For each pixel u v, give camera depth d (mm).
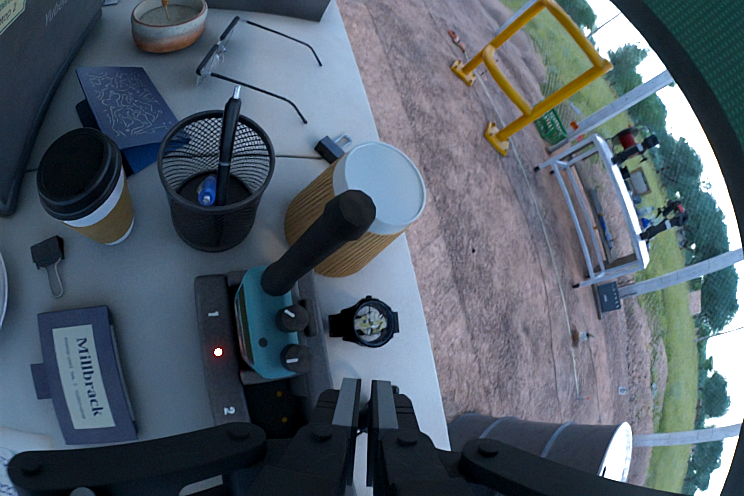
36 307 148
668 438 1500
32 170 170
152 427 174
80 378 146
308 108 347
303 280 216
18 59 84
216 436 51
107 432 143
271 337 128
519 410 1351
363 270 314
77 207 119
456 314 1325
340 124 362
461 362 1258
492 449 50
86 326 162
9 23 50
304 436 58
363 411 243
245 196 274
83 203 121
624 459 594
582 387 1754
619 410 2114
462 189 1624
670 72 127
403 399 91
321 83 371
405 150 1499
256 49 339
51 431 120
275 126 317
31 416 113
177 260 230
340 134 357
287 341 131
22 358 126
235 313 207
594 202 2223
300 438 57
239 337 190
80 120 203
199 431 51
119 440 146
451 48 2312
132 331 193
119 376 166
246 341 144
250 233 269
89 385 149
